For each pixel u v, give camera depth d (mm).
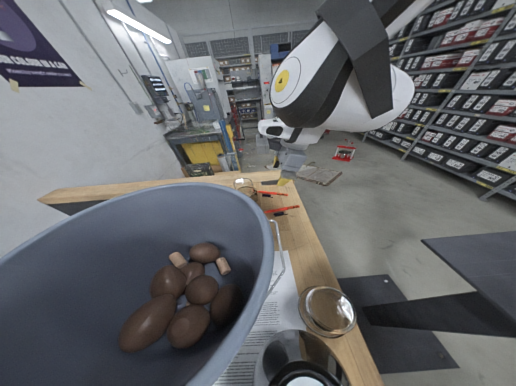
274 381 125
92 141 1053
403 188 1869
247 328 106
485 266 307
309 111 159
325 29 124
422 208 1577
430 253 1188
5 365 133
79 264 230
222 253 415
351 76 136
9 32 746
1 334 146
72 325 192
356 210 1633
